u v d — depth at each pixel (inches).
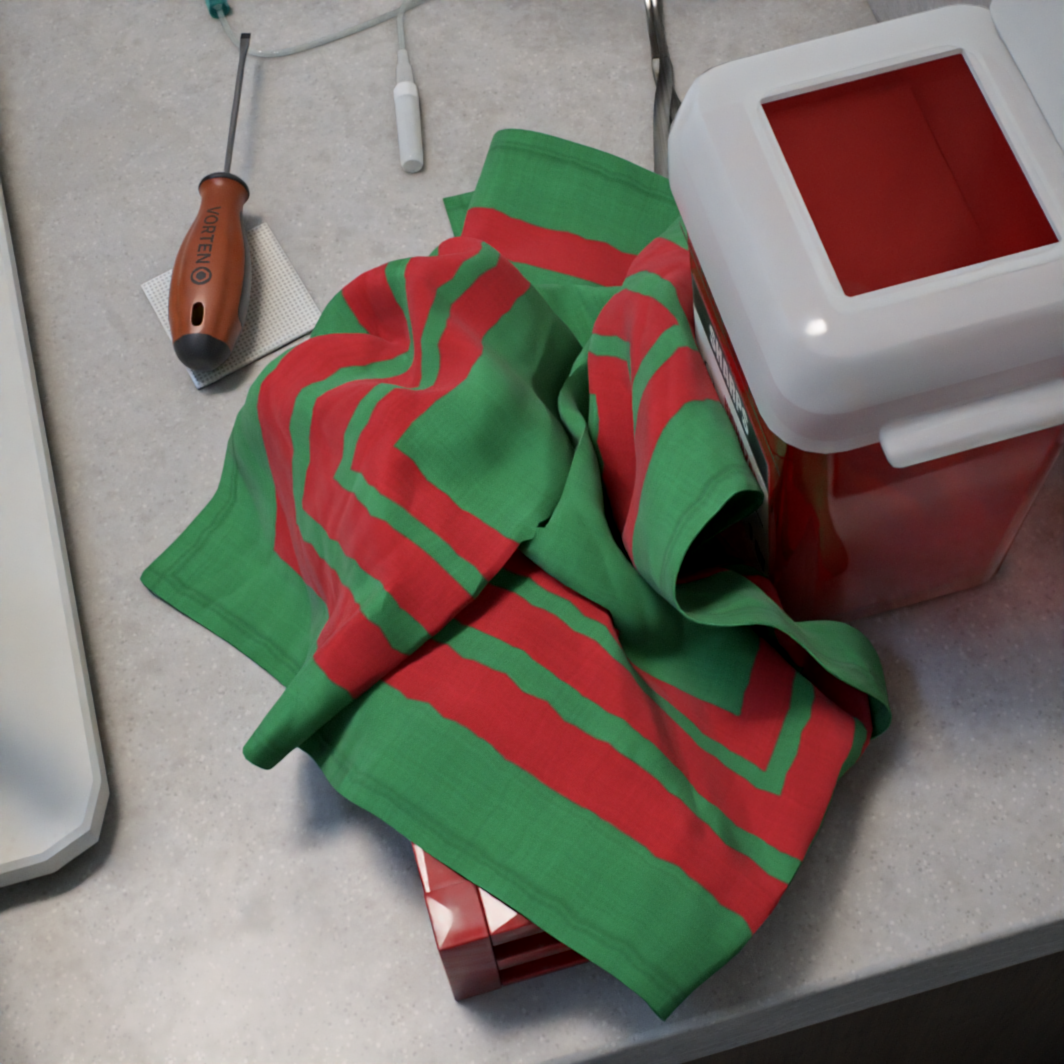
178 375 26.43
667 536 20.85
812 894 22.38
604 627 21.93
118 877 22.98
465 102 28.49
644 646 22.49
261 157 28.21
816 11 28.94
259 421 23.91
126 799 23.46
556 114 28.27
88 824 22.55
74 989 22.35
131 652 24.42
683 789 21.11
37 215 27.93
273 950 22.44
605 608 22.16
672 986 20.03
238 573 24.82
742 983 21.93
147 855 23.09
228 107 28.71
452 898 20.55
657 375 22.09
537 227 26.80
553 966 21.98
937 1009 27.79
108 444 25.95
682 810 20.88
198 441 25.89
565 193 26.87
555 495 22.39
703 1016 21.78
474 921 20.42
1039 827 22.61
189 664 24.29
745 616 21.01
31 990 22.38
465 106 28.45
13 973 22.49
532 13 29.26
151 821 23.30
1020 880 22.32
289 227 27.55
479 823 20.88
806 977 21.92
